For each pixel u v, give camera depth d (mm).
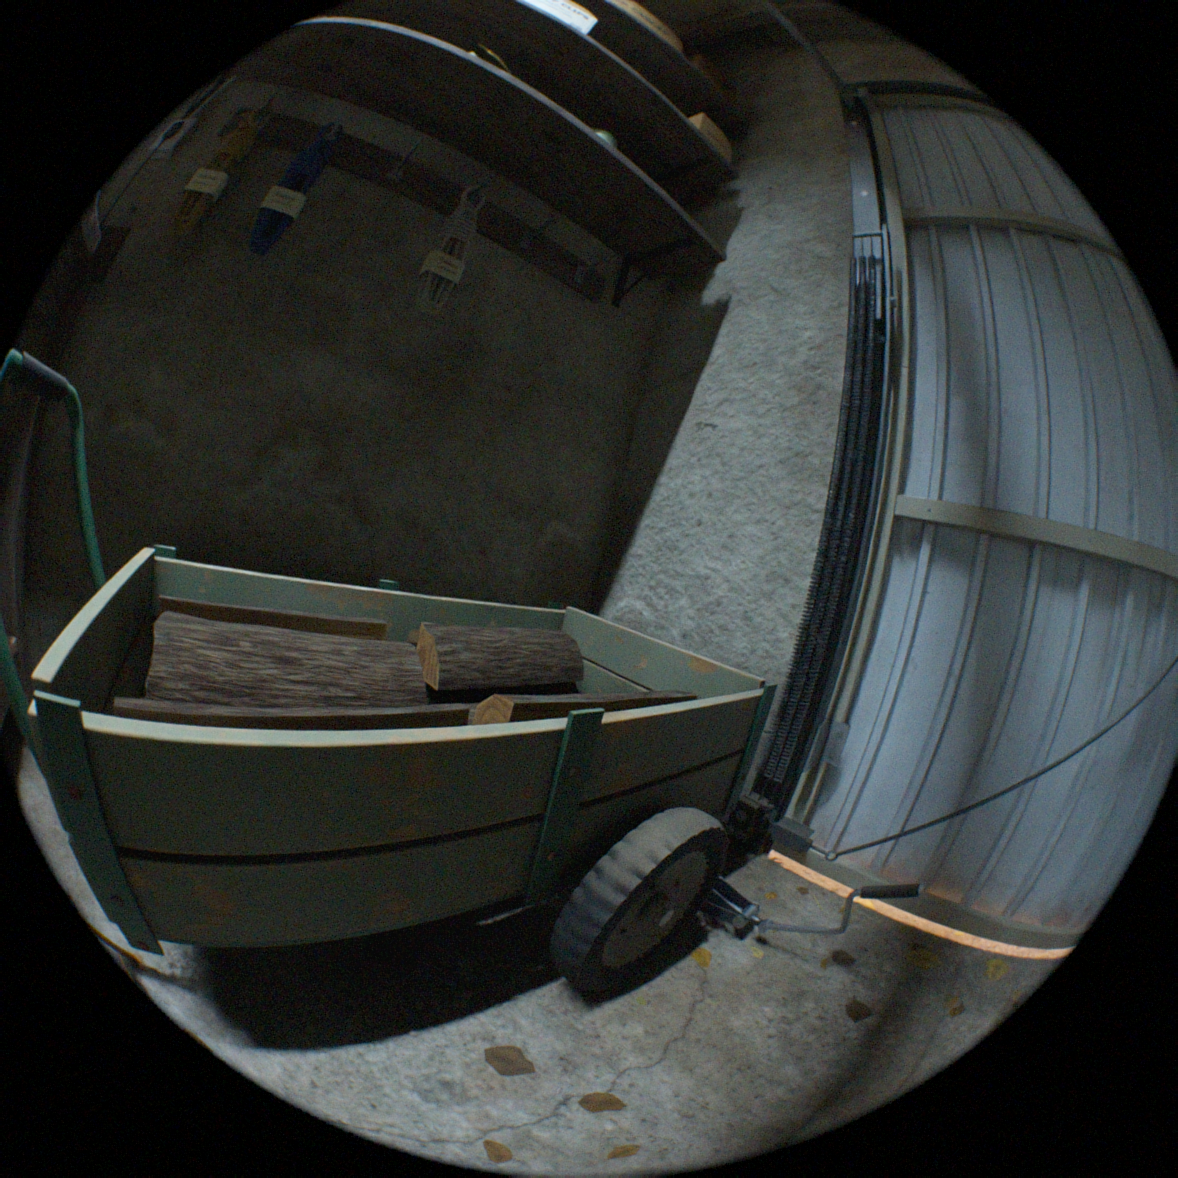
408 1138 111
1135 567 369
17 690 114
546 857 364
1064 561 503
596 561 1179
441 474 857
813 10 478
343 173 565
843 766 747
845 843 704
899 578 733
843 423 733
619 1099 231
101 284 330
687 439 1052
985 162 493
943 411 672
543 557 1063
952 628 648
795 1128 136
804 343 853
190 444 539
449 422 846
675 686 751
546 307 930
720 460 979
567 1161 122
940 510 648
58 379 209
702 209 1101
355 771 242
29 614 342
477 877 321
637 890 363
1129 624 374
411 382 777
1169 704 256
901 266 700
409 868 276
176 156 310
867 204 725
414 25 437
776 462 880
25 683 301
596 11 549
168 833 159
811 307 843
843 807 710
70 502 397
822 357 821
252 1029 178
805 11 511
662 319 1162
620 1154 138
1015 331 563
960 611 641
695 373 1059
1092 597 453
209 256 466
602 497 1151
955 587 653
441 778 285
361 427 734
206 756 179
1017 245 505
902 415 708
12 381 102
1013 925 368
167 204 360
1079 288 416
